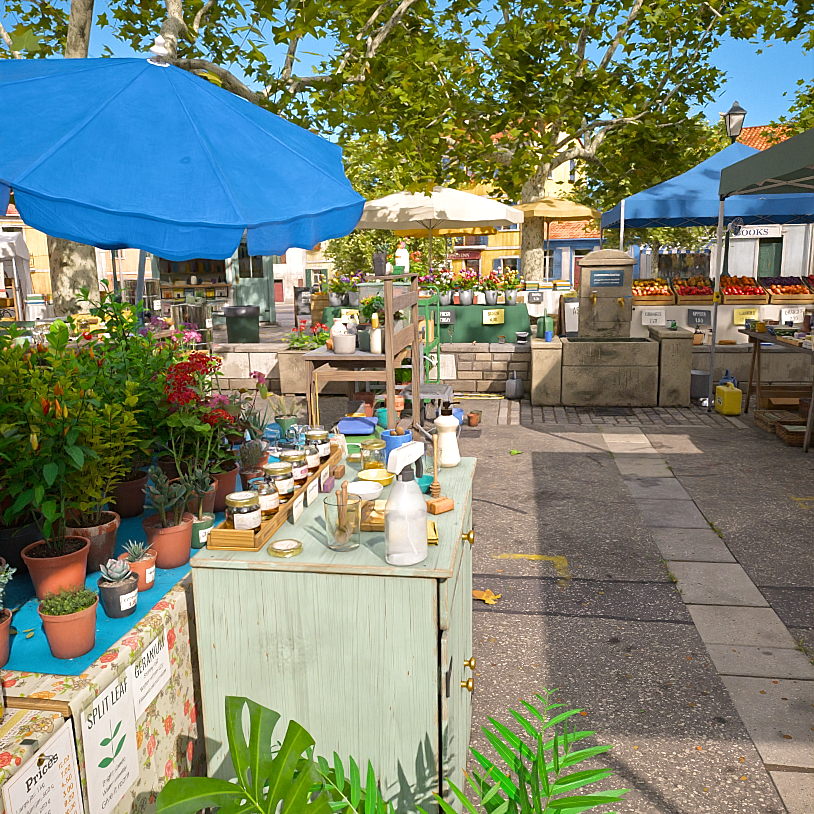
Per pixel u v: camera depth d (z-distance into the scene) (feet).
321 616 4.510
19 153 7.443
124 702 4.109
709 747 6.976
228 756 4.798
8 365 4.825
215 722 4.764
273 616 4.558
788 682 8.036
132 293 21.447
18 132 7.677
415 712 4.542
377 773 4.662
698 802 6.273
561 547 11.907
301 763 4.351
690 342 22.576
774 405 22.309
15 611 4.651
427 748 4.577
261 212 8.063
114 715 4.007
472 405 23.861
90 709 3.779
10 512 4.823
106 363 6.196
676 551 11.682
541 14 28.327
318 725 4.658
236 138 8.800
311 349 26.567
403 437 6.473
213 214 7.691
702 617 9.522
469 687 5.622
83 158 7.576
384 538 4.824
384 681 4.532
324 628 4.523
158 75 8.724
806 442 17.302
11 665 4.014
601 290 24.219
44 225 7.255
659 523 12.940
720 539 12.149
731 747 6.970
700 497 14.280
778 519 13.009
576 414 22.291
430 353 26.362
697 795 6.355
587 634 9.123
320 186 9.114
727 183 20.167
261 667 4.638
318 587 4.476
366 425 15.623
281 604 4.534
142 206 7.514
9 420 4.988
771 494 14.387
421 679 4.493
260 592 4.539
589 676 8.201
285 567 4.454
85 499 4.973
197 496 5.867
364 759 4.656
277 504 5.174
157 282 21.815
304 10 16.896
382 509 5.196
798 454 17.266
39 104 8.041
